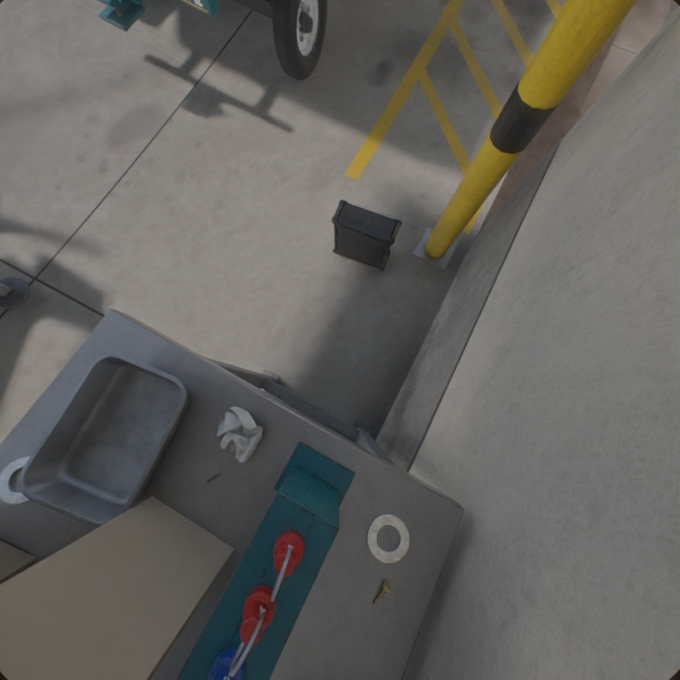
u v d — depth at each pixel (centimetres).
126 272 137.3
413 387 106.1
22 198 144.4
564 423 32.2
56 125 153.4
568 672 21.4
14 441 38.6
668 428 22.9
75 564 25.6
